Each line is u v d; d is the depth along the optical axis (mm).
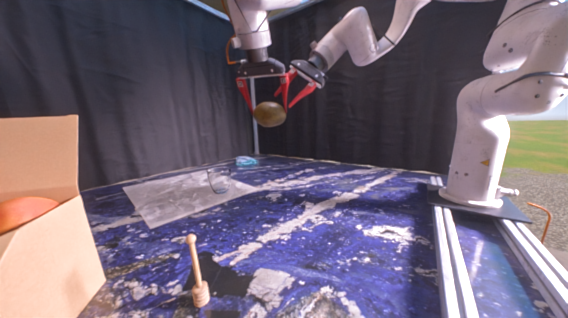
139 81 854
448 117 788
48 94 650
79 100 716
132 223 490
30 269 201
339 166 1031
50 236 226
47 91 648
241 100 1335
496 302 259
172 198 646
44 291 214
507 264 324
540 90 336
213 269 330
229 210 548
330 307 258
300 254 361
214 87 1160
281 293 280
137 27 828
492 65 435
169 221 495
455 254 310
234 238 416
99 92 759
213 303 268
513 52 383
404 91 868
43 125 276
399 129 910
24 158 264
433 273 310
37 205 227
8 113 591
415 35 801
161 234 438
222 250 378
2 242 183
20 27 594
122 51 795
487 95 403
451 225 392
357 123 1017
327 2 986
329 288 287
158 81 918
